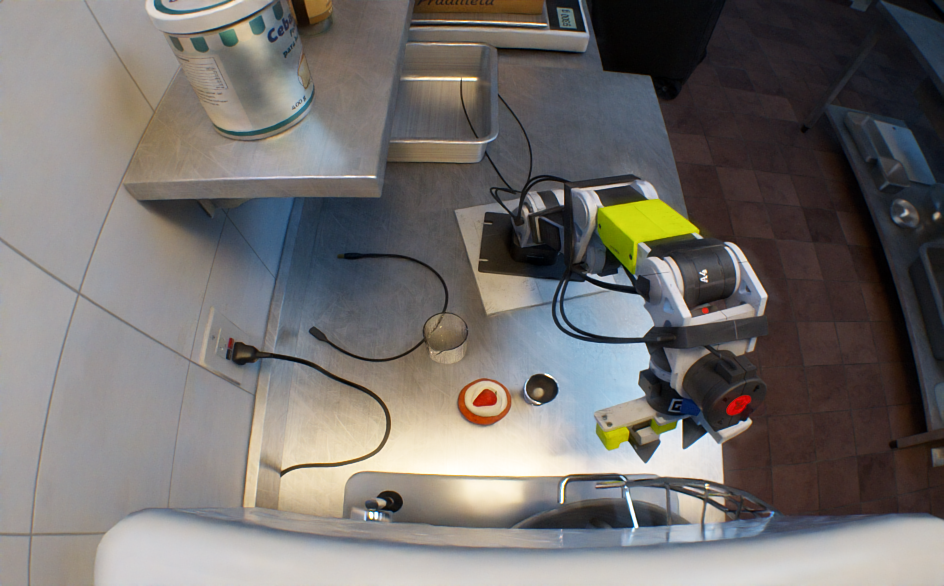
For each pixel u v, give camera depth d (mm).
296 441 769
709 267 389
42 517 271
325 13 438
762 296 377
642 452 501
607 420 487
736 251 400
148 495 416
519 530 275
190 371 520
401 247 923
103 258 368
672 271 391
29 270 282
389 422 780
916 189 1878
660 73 2187
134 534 166
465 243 915
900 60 2704
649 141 1045
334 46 454
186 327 513
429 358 834
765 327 383
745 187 2102
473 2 1119
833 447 1594
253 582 158
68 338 324
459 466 758
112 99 353
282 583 159
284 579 161
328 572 164
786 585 155
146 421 428
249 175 384
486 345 844
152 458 432
